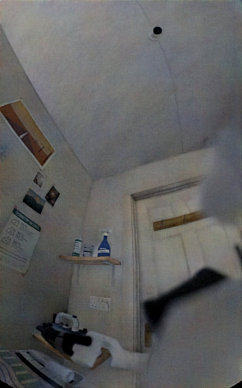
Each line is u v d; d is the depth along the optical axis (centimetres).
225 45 31.5
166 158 122.4
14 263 37.8
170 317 5.7
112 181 130.4
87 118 94.5
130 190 107.9
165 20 30.2
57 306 47.3
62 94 76.8
